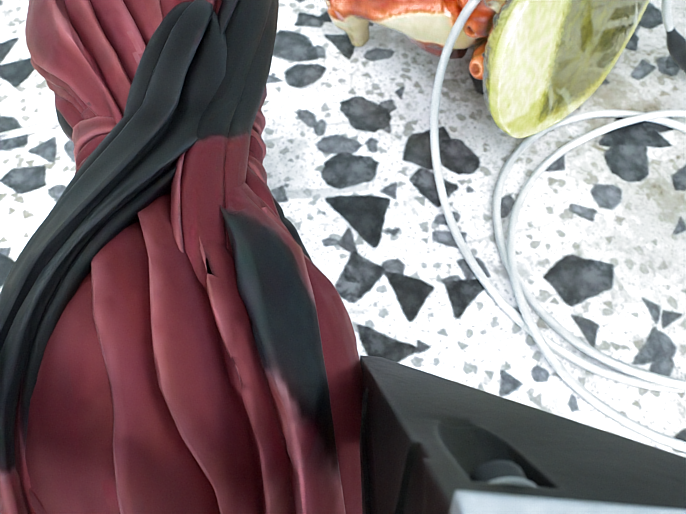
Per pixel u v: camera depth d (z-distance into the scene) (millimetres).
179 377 77
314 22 311
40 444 79
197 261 87
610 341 224
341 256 244
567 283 236
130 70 113
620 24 264
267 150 271
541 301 232
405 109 281
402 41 303
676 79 287
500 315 230
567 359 219
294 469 84
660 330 226
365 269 241
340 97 286
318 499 85
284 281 89
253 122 117
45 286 81
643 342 223
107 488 77
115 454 75
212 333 82
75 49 114
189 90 109
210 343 81
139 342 79
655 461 58
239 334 83
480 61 236
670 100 280
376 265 241
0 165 270
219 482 77
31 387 80
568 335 221
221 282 85
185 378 77
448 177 262
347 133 275
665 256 241
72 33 114
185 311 80
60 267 83
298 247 97
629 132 272
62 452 77
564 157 266
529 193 257
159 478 76
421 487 53
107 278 82
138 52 113
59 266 82
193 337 79
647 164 263
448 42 229
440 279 238
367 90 287
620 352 222
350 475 92
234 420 81
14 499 80
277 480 81
